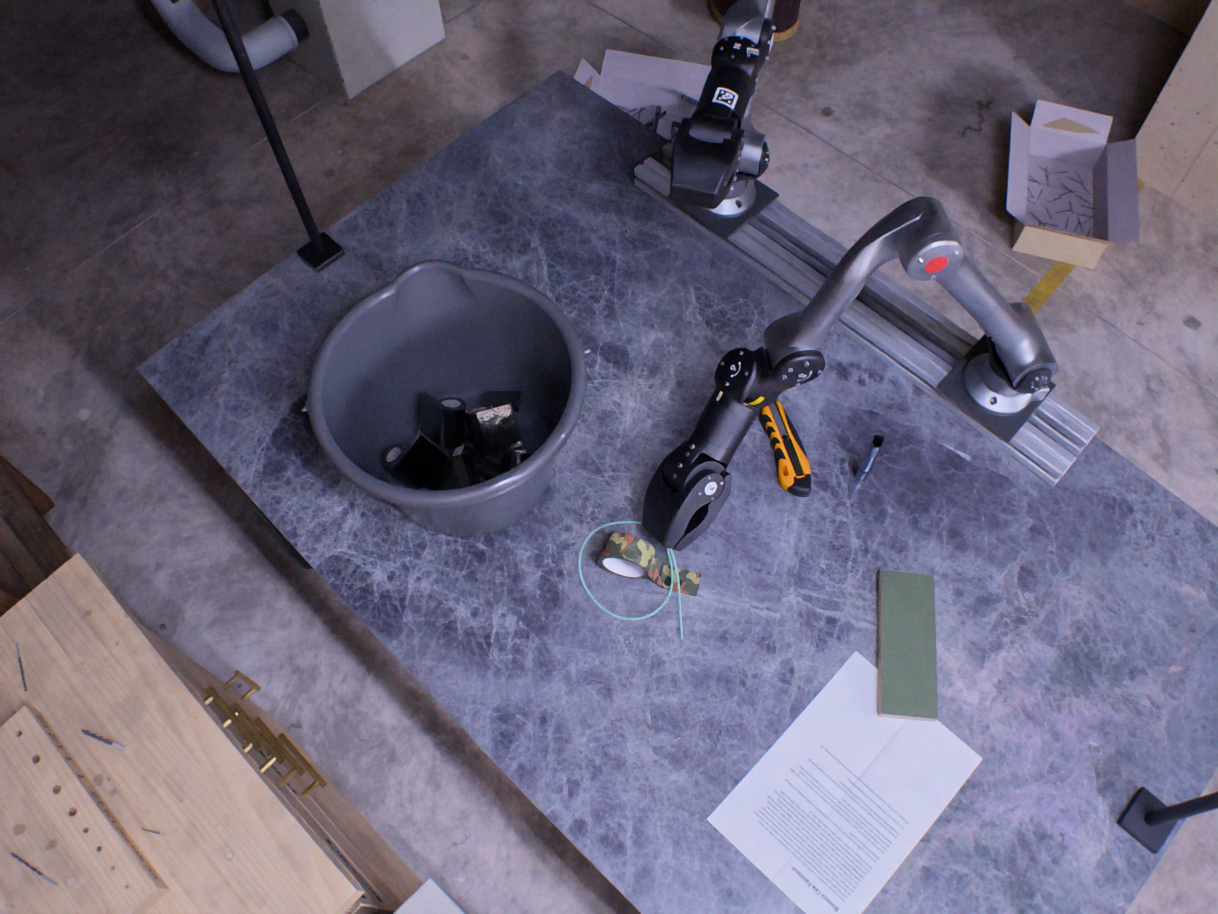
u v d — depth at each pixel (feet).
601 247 5.161
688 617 4.154
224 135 9.494
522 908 6.034
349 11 8.940
